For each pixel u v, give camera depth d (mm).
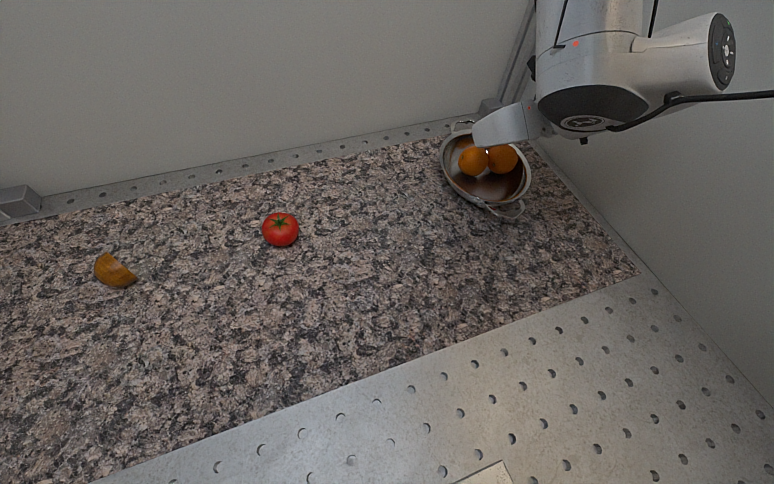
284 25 546
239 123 649
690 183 520
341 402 465
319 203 652
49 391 448
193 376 469
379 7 576
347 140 761
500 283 580
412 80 710
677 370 519
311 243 601
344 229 622
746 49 423
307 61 603
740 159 457
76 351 478
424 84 728
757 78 421
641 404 488
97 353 478
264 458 425
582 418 473
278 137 702
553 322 550
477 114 844
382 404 467
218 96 596
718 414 487
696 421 480
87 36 471
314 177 689
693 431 473
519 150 704
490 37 697
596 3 318
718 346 544
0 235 571
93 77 510
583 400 487
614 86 324
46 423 428
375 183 690
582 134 462
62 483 397
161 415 441
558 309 563
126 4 459
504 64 762
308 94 652
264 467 420
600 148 647
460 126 814
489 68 756
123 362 474
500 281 582
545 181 724
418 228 634
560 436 459
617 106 338
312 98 662
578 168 707
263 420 448
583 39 324
